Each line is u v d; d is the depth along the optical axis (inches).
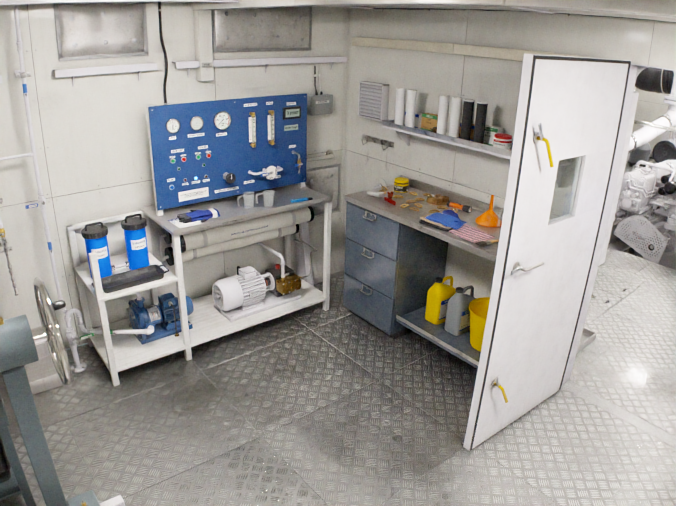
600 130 95.25
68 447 102.72
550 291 103.31
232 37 134.94
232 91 141.27
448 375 130.36
